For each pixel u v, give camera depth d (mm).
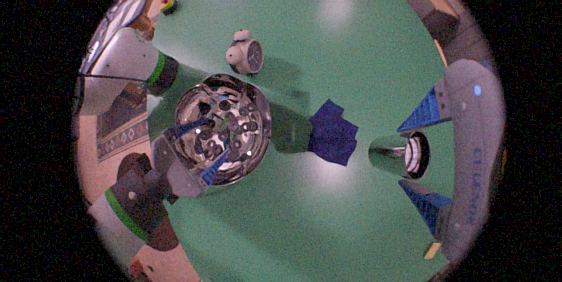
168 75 388
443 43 746
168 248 1025
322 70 424
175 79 419
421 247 368
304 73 422
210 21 441
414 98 422
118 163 1103
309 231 381
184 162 314
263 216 384
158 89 387
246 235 377
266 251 373
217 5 450
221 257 366
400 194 392
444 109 72
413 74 431
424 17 576
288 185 393
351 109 414
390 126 411
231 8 447
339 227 382
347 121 408
